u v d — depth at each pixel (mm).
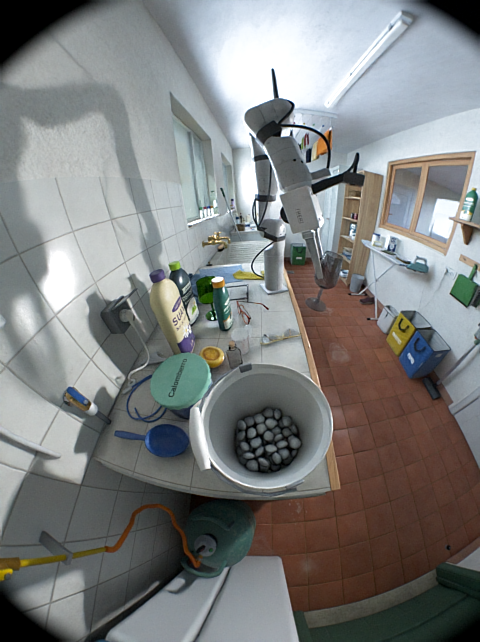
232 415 312
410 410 1068
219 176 1589
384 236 1880
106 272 380
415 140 810
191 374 367
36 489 102
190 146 970
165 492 514
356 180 226
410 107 500
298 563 445
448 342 1064
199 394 330
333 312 2182
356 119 970
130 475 276
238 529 407
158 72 246
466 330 866
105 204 322
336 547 484
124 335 470
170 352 548
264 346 554
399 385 1271
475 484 437
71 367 266
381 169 1496
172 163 628
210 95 718
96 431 302
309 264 3578
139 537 280
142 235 527
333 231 2684
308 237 322
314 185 273
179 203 781
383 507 599
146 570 219
